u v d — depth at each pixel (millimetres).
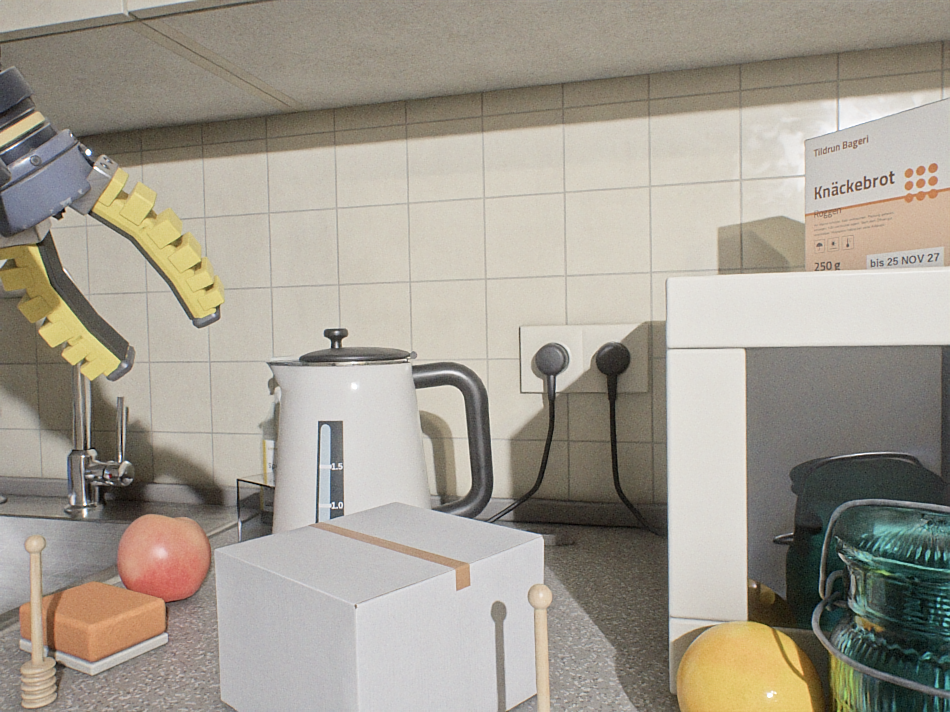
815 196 628
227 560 466
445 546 468
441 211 932
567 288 894
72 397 1007
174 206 1038
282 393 695
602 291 882
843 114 805
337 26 706
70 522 967
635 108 863
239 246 1012
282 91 894
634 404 878
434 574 417
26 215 301
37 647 483
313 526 526
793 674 373
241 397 1021
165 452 1059
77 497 999
